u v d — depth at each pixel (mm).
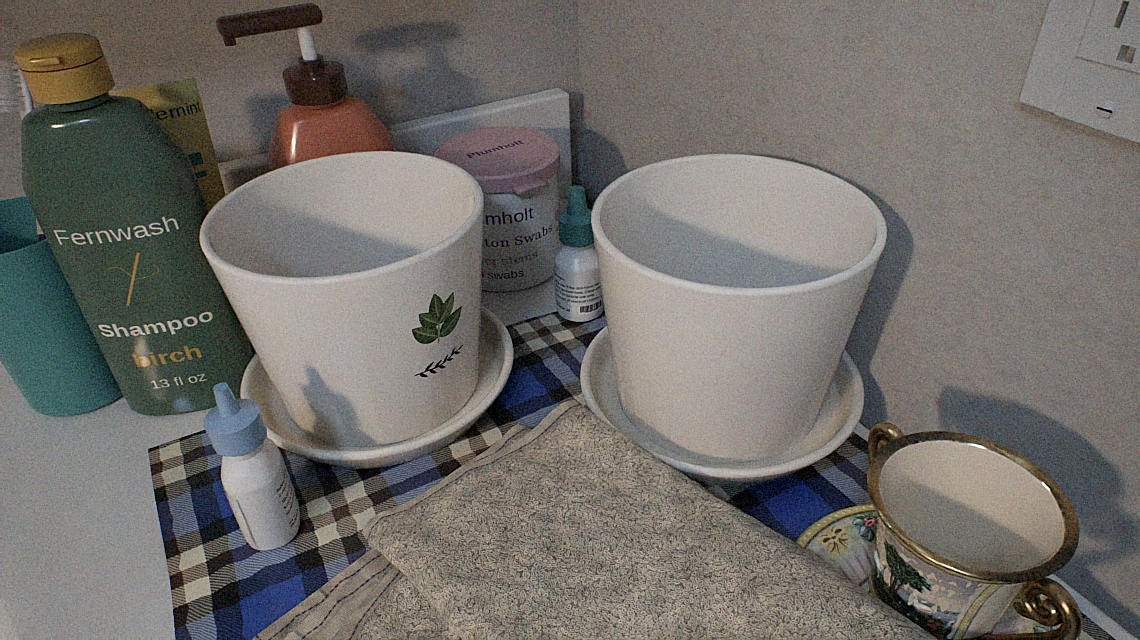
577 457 381
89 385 449
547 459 384
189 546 377
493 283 542
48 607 353
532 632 299
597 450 380
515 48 591
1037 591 254
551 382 467
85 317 416
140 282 402
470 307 408
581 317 510
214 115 510
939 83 348
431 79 570
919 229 383
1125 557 342
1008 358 362
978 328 371
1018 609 265
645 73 547
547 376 471
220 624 342
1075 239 317
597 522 342
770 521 378
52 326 420
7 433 447
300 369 382
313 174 447
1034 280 338
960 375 389
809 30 405
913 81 360
